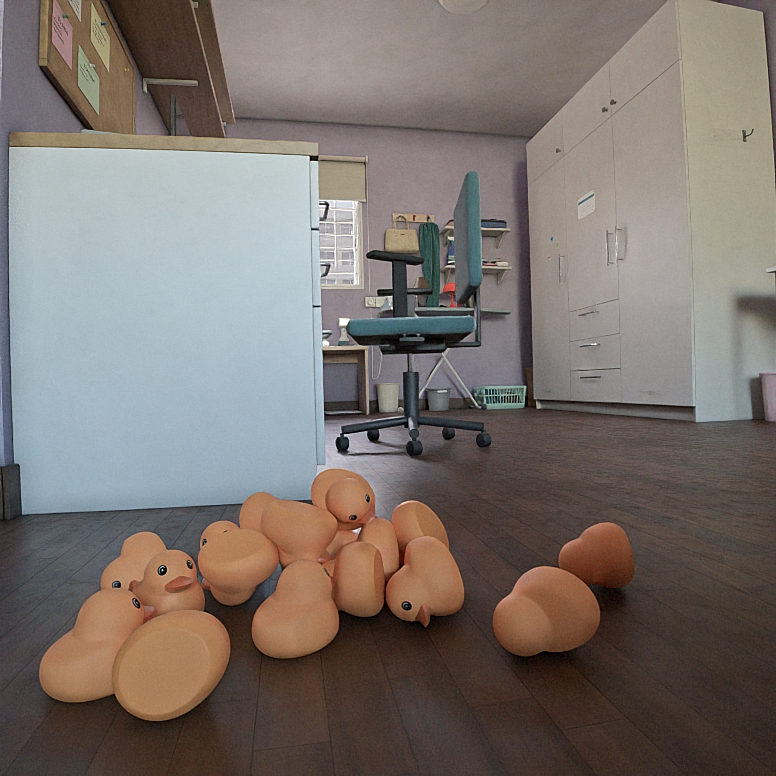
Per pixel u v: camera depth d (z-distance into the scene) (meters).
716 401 2.630
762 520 0.786
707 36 2.614
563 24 3.246
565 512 0.887
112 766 0.299
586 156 3.469
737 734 0.310
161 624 0.347
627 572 0.516
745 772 0.277
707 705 0.342
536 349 4.299
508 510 0.914
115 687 0.335
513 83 3.930
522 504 0.956
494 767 0.295
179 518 0.909
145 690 0.335
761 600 0.502
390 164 4.591
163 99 2.002
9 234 0.936
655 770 0.285
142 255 0.981
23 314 0.942
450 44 3.449
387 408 4.350
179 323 0.994
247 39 3.335
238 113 4.275
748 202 2.662
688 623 0.463
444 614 0.483
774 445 1.635
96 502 0.969
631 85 2.966
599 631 0.457
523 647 0.400
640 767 0.288
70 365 0.959
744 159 2.657
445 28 3.283
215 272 1.006
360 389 4.409
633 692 0.363
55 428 0.954
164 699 0.335
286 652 0.420
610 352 3.290
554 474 1.255
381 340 1.844
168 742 0.321
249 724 0.340
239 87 3.893
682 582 0.560
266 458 1.027
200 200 0.999
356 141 4.534
